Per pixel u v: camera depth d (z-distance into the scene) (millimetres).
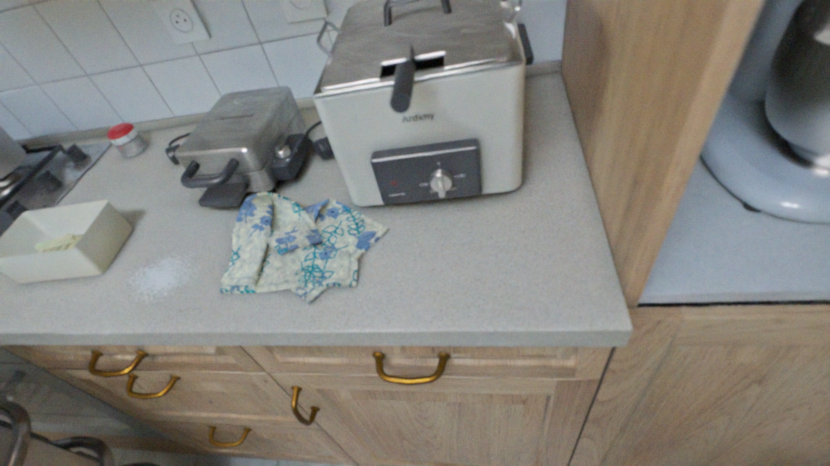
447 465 1085
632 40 422
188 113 1009
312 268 599
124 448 1373
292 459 1220
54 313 675
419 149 560
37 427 1272
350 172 613
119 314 642
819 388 559
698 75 294
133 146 965
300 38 840
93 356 742
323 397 806
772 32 543
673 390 614
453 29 555
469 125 538
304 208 685
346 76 530
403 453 1038
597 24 549
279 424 966
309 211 677
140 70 935
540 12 755
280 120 761
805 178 495
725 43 270
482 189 618
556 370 603
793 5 514
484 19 555
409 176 583
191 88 956
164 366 768
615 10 472
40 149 1054
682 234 523
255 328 568
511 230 586
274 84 924
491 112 522
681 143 328
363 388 740
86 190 920
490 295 524
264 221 654
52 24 877
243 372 750
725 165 543
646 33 385
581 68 651
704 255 497
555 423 762
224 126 739
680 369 568
